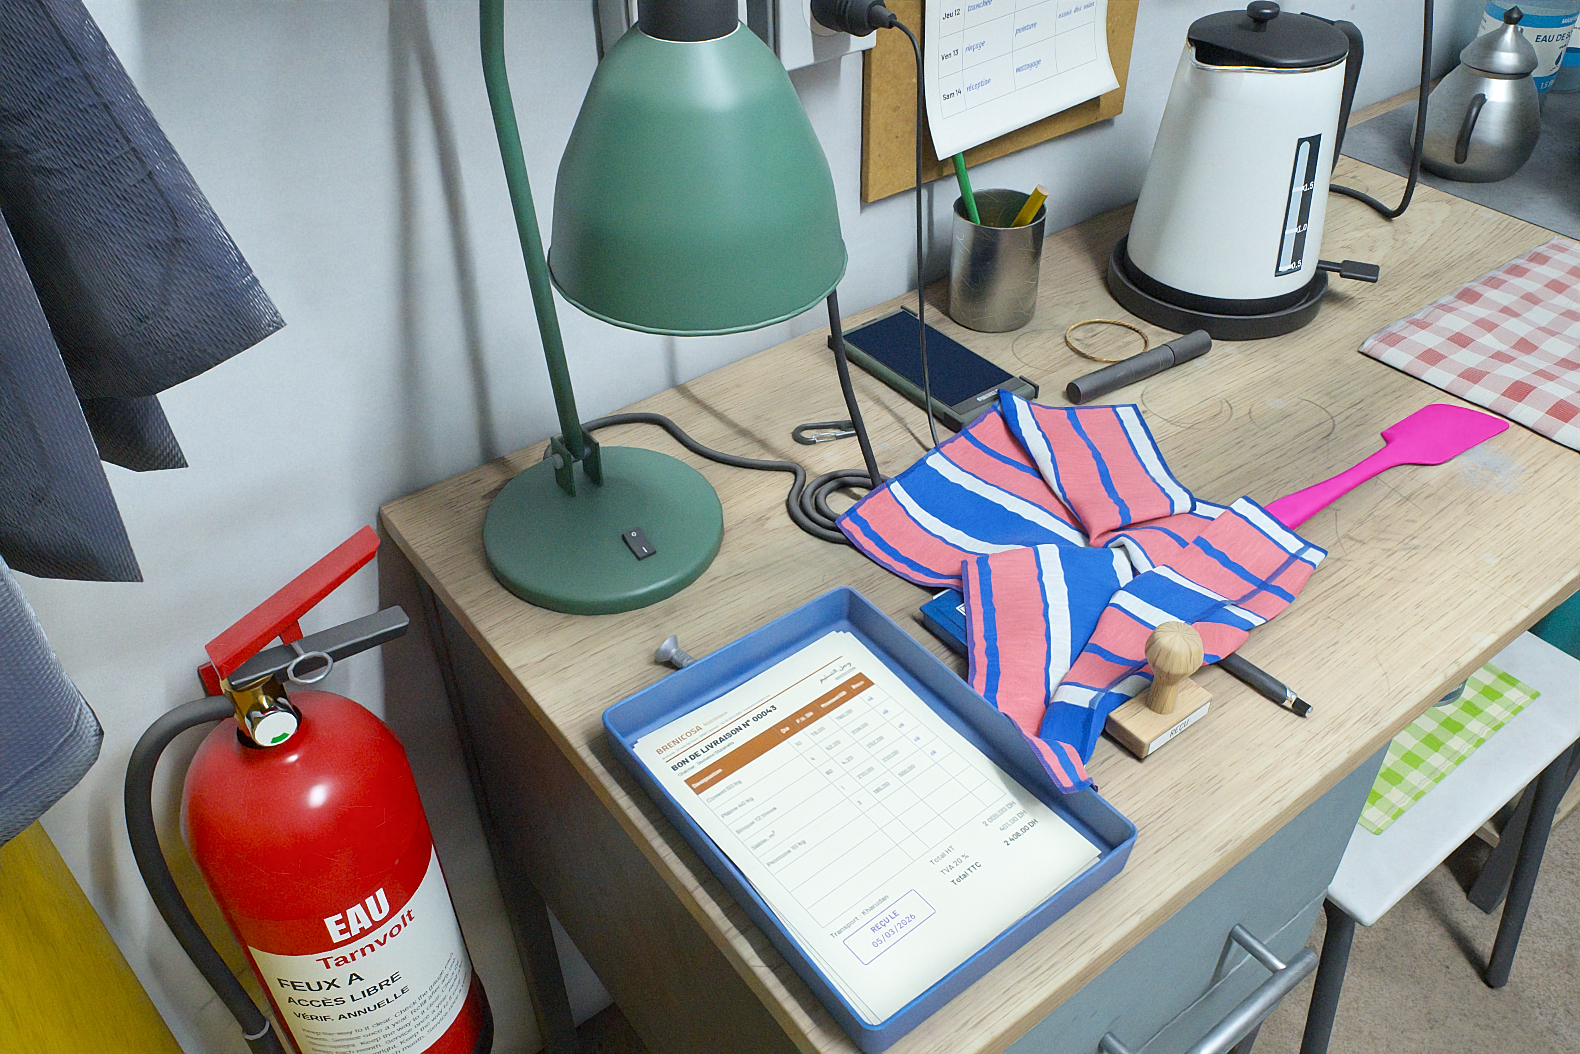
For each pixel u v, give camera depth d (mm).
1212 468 904
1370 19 1345
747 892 604
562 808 846
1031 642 746
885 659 757
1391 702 729
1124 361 980
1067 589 773
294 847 785
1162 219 1026
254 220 738
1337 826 768
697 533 831
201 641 859
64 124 396
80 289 434
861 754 697
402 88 752
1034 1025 600
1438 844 1023
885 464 913
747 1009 680
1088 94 1079
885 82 962
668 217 527
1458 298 1068
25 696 475
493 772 989
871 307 1088
